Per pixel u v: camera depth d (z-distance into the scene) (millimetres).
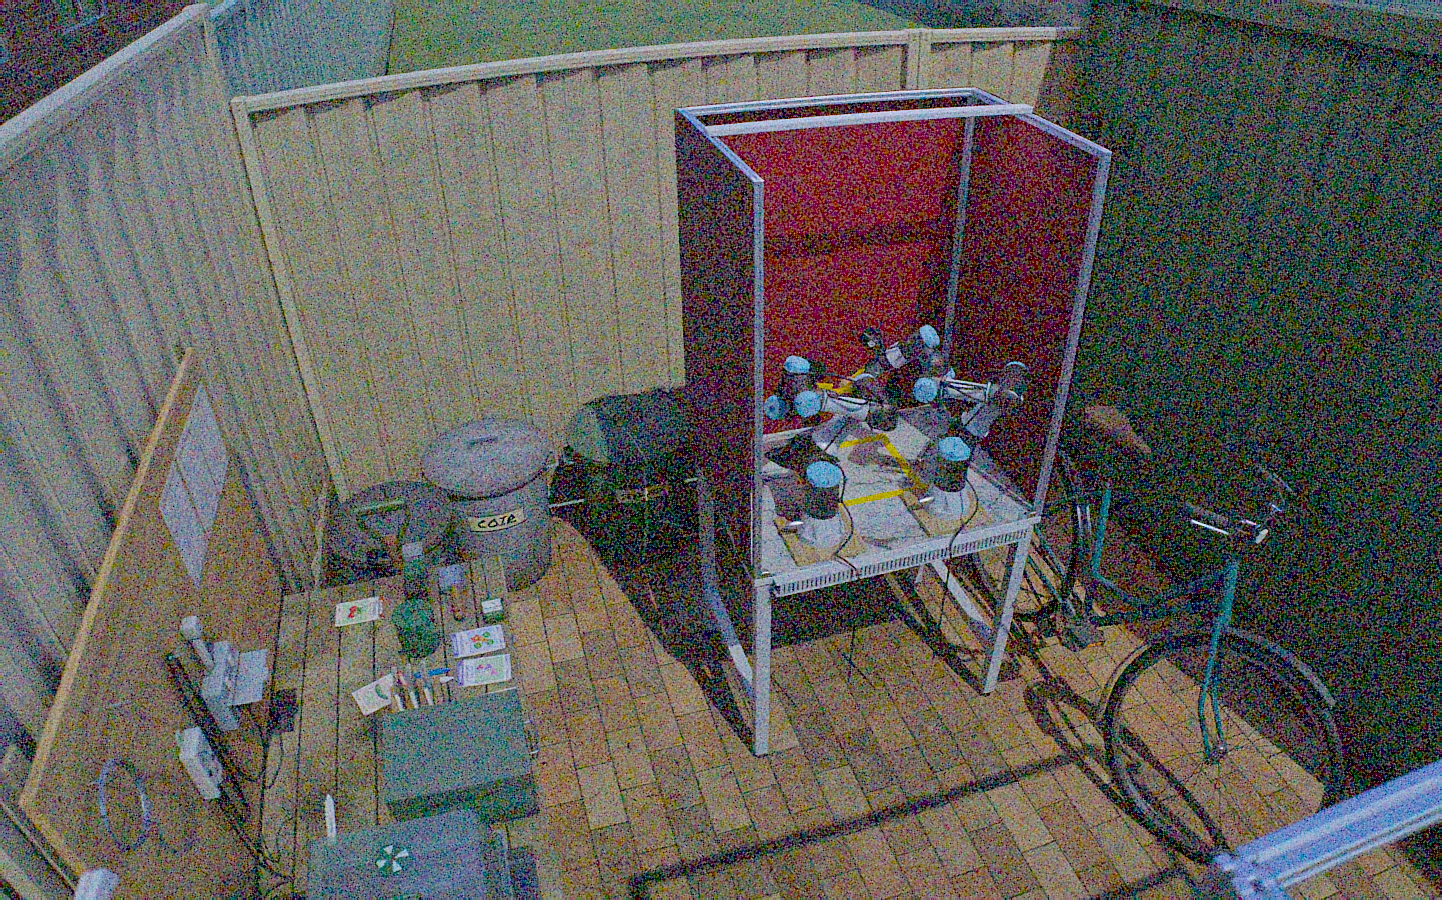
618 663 3176
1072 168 2138
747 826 2633
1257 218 2722
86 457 1464
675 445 3323
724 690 3067
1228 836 2498
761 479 2208
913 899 2413
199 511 1775
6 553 1146
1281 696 2920
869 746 2856
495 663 2134
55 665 1230
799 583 2393
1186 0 2733
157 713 1374
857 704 3003
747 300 1972
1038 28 3357
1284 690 2907
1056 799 2654
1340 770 2105
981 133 2504
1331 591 2658
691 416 2746
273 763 1892
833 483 2367
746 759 2830
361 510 2242
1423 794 584
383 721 1815
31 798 968
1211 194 2881
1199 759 2734
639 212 3338
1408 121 2147
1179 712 2895
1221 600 2302
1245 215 2747
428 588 2357
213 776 1479
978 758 2797
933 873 2476
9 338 1225
